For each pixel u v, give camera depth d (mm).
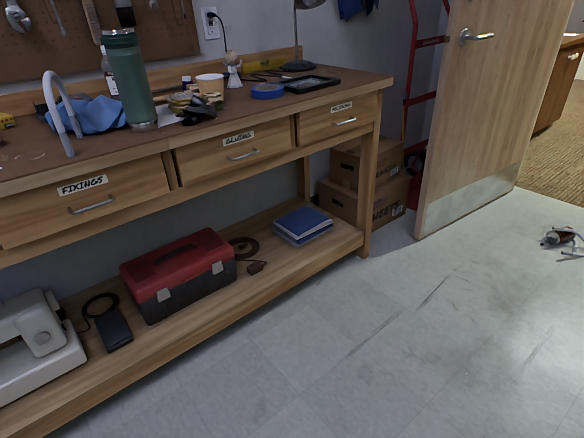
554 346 1401
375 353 1411
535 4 1661
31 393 1152
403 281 1739
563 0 1774
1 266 856
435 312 1569
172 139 958
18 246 862
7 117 1057
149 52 1350
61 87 886
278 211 2006
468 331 1478
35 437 1099
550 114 3117
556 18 1808
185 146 1008
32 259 1401
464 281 1720
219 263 1435
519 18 1639
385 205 2061
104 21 1227
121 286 1552
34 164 827
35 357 1163
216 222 1886
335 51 1933
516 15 1617
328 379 1328
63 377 1194
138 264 1382
